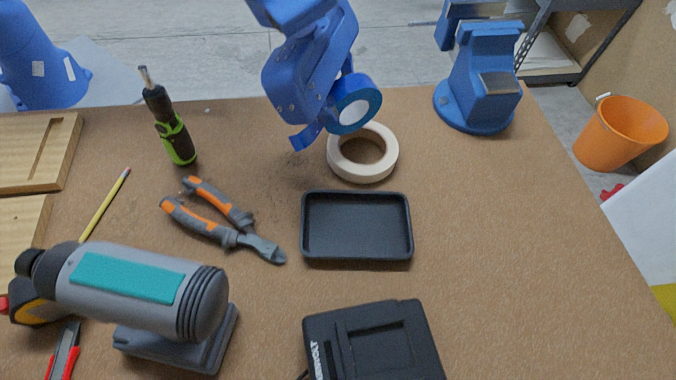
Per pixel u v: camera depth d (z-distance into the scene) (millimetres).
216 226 493
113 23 2213
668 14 1554
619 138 1549
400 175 579
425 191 565
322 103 451
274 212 534
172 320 261
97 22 2212
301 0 349
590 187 1697
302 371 423
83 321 443
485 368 433
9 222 489
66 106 881
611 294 488
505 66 598
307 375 421
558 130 1885
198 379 415
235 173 569
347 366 372
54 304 405
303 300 467
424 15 2395
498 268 502
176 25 2227
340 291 475
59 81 847
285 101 415
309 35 435
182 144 525
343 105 511
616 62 1816
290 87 398
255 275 482
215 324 287
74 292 267
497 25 580
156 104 459
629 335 461
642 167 1735
